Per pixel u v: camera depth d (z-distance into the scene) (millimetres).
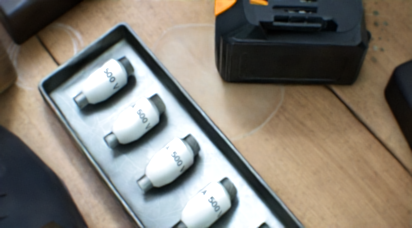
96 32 478
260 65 437
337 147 435
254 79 452
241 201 412
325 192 419
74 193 416
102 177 399
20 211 346
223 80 459
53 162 427
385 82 461
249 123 443
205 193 392
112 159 425
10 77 440
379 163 430
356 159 431
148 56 449
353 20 420
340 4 426
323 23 407
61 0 468
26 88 454
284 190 420
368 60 470
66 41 474
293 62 433
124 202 391
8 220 341
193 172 422
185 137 415
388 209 414
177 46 473
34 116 443
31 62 465
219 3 427
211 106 449
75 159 428
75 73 454
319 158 431
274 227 404
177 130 436
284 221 403
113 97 448
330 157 431
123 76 436
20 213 344
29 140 434
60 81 447
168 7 490
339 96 456
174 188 416
